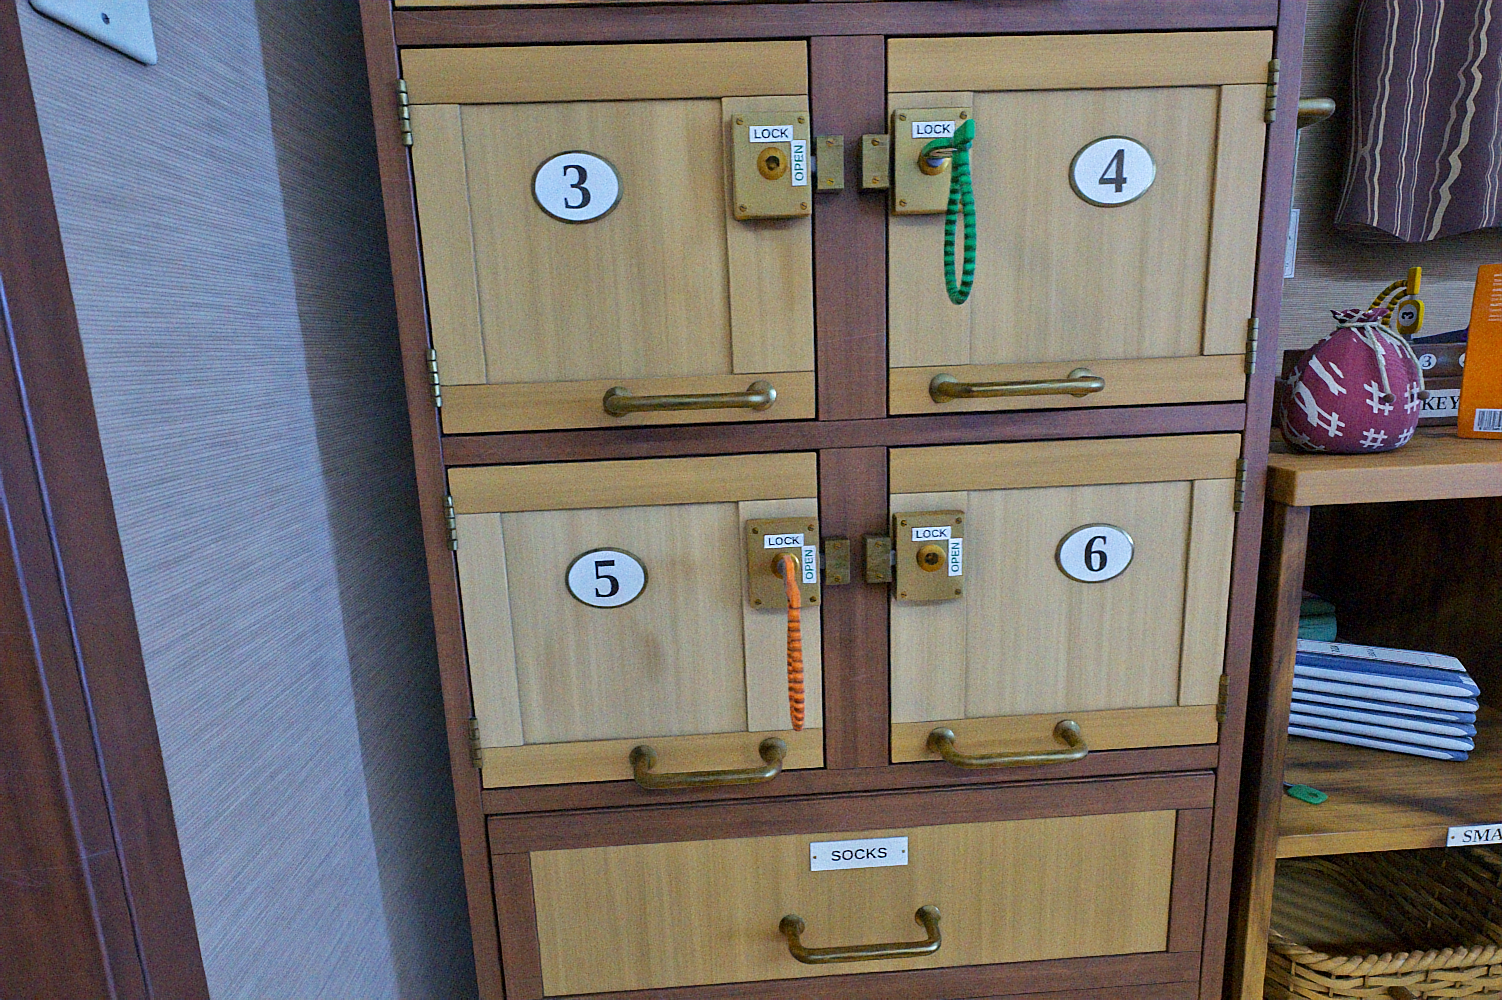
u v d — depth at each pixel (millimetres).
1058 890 588
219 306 443
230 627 440
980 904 587
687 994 586
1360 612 932
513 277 490
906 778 566
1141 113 491
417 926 676
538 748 547
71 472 326
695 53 469
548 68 466
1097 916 594
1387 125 825
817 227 491
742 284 495
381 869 613
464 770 547
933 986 596
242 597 452
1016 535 539
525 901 565
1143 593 552
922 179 477
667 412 508
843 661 546
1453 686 671
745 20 468
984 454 524
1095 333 516
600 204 483
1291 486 530
